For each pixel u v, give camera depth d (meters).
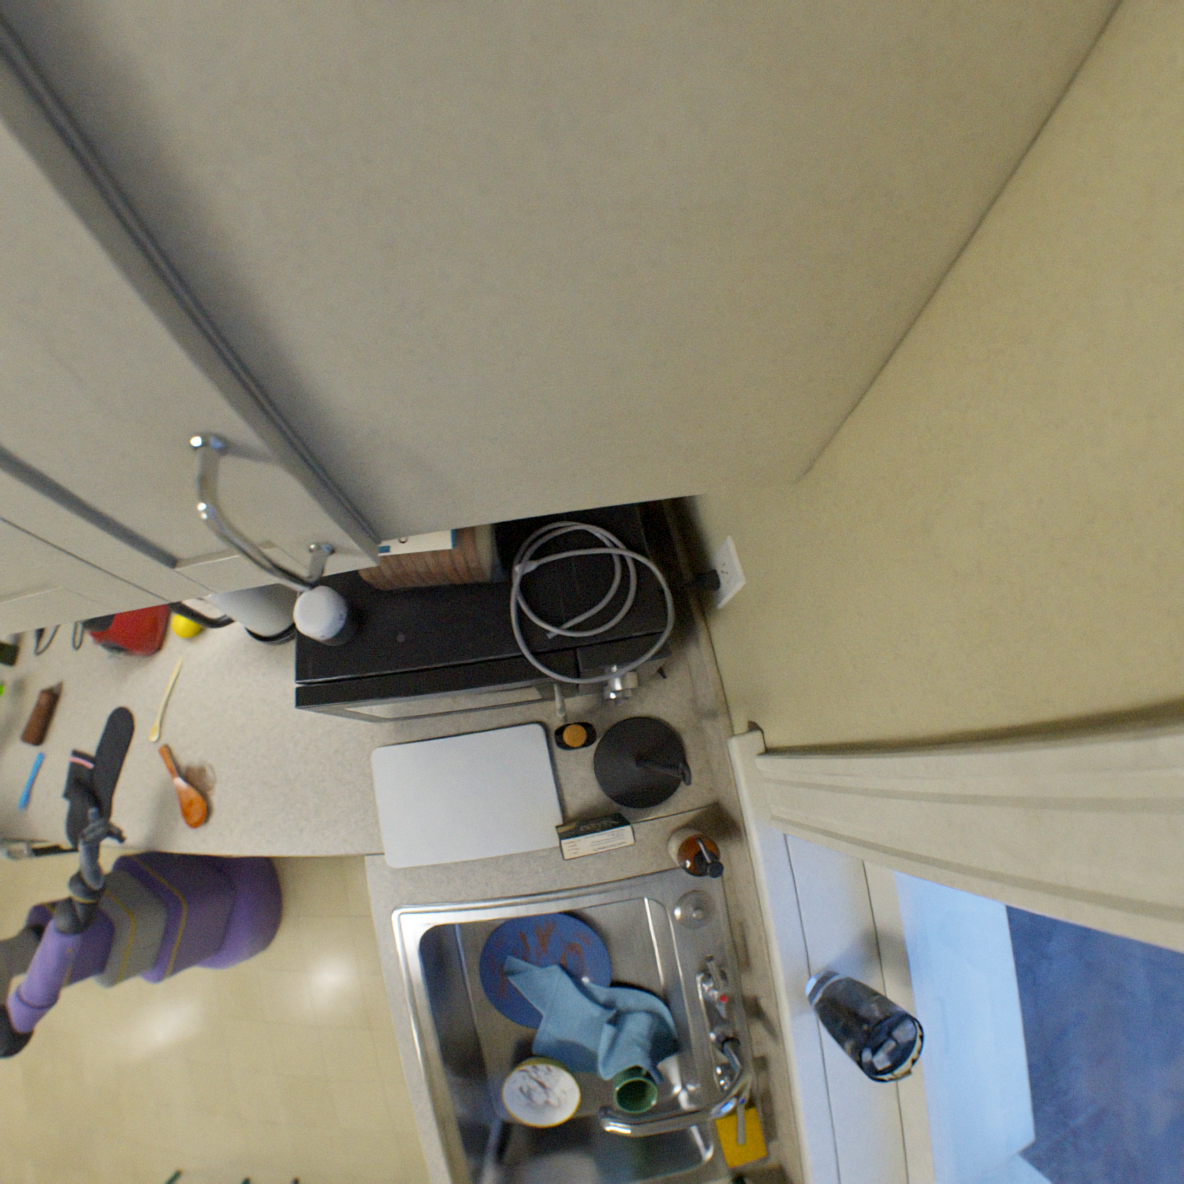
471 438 0.262
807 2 0.076
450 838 0.650
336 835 0.649
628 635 0.522
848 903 0.446
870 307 0.200
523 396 0.238
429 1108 0.466
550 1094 0.592
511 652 0.512
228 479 0.210
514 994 0.683
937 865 0.222
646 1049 0.598
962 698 0.224
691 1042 0.531
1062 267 0.119
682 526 0.762
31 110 0.052
